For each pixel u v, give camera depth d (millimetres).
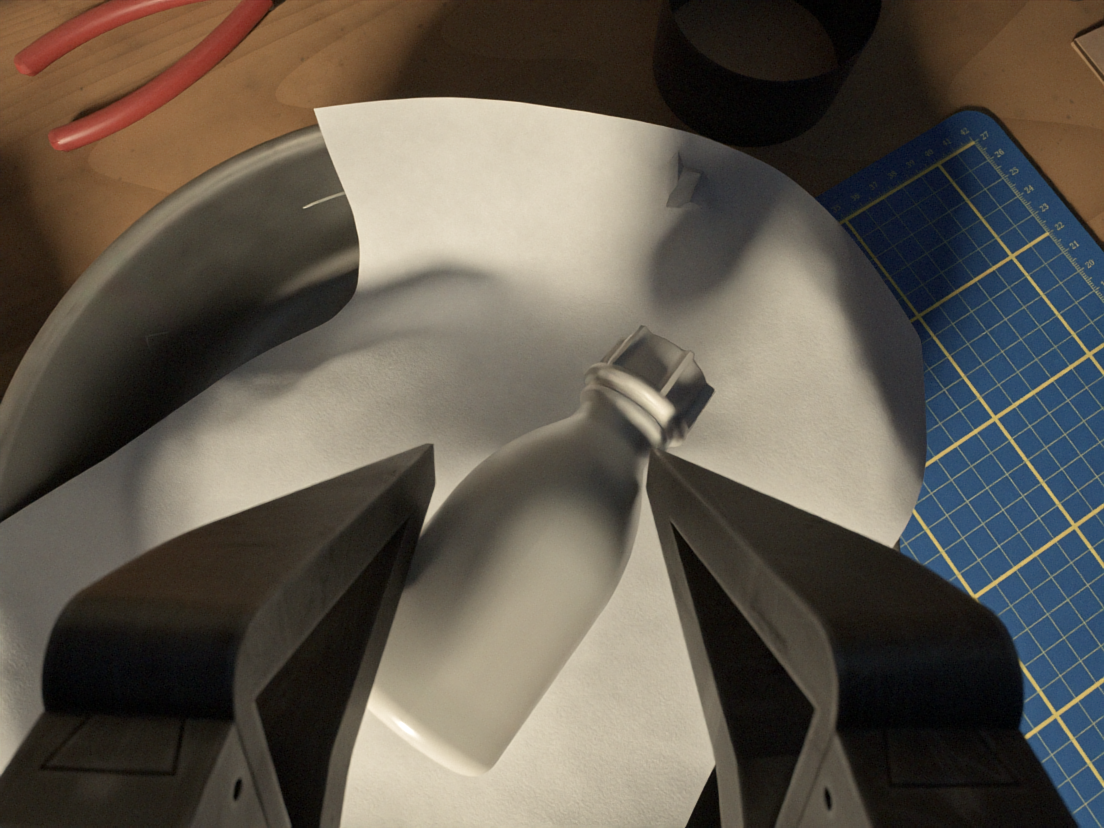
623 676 185
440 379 215
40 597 195
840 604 76
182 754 66
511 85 318
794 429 194
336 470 208
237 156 212
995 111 312
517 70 320
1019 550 270
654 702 189
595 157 214
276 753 98
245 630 70
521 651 125
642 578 187
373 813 186
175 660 68
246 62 323
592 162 216
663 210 213
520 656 125
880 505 188
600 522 134
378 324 246
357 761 190
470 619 123
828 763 71
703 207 206
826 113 313
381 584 118
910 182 302
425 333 227
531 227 239
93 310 211
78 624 70
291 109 318
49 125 319
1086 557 269
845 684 69
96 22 320
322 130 212
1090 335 287
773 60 319
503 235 244
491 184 233
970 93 314
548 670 130
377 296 269
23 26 330
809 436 193
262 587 77
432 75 320
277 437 221
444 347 223
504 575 126
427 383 215
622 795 187
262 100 319
